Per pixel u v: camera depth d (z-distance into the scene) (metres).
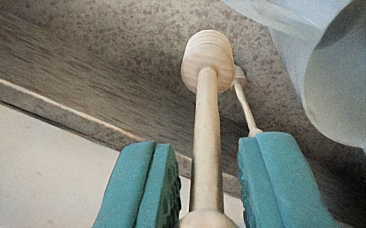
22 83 0.229
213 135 0.078
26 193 0.187
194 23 0.306
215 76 0.114
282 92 0.351
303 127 0.378
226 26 0.309
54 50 0.283
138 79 0.323
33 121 0.232
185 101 0.341
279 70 0.337
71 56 0.290
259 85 0.345
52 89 0.241
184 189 0.261
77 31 0.306
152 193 0.054
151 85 0.328
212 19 0.305
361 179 0.427
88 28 0.305
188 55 0.120
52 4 0.292
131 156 0.064
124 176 0.058
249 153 0.061
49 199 0.191
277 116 0.368
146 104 0.295
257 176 0.055
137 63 0.326
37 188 0.193
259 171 0.056
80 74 0.276
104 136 0.249
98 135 0.248
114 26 0.305
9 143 0.207
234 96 0.351
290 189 0.050
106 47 0.315
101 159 0.238
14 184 0.187
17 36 0.270
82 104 0.246
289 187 0.051
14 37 0.267
